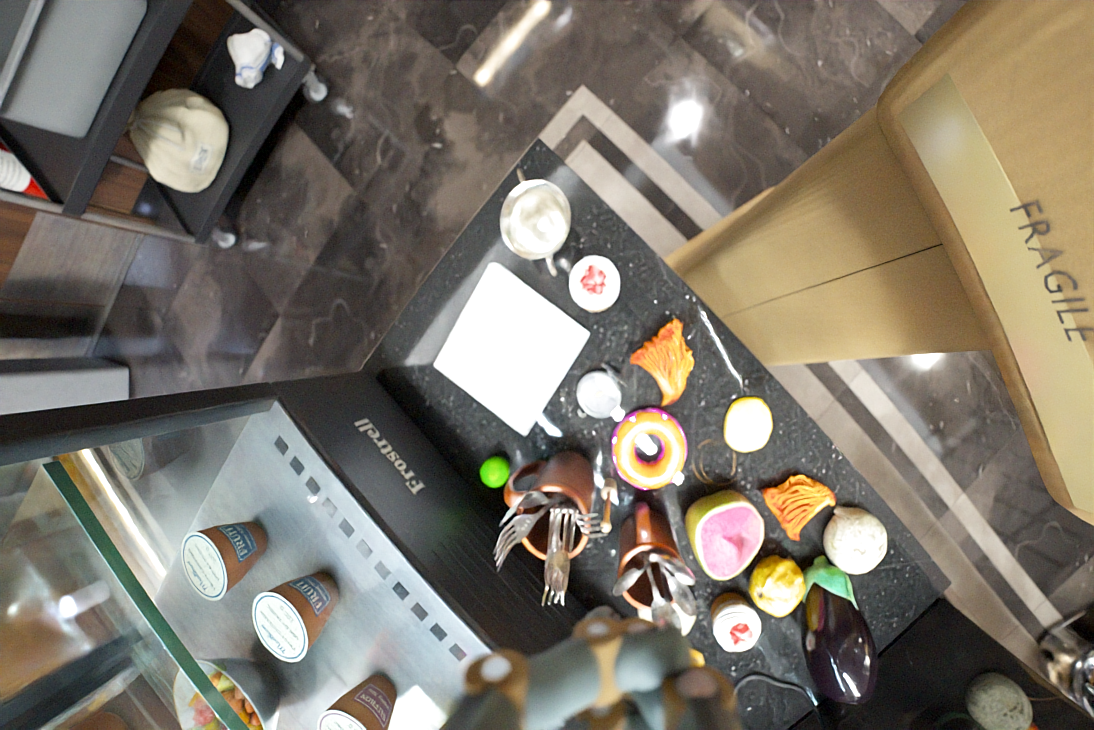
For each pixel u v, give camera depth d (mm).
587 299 406
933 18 922
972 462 986
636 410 460
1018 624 984
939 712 334
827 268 312
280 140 1237
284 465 335
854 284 290
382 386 506
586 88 1081
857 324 309
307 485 331
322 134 1210
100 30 679
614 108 1073
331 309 1240
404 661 330
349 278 1224
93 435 188
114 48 711
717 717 60
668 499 461
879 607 431
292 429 331
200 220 1134
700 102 1039
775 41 996
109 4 667
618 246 451
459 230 1160
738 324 545
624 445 427
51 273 1176
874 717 384
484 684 62
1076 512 152
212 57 1090
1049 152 103
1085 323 116
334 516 330
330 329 1245
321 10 1187
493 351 464
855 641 336
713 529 402
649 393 457
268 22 1057
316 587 307
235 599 358
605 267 409
